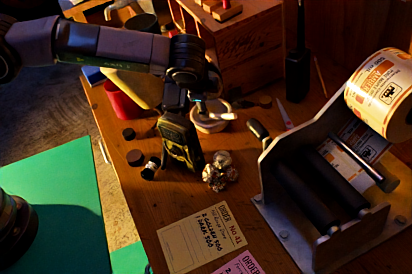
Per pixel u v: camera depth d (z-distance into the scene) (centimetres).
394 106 49.1
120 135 91.7
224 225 68.3
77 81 280.0
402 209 62.9
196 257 65.0
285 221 65.7
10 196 91.1
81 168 105.4
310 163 59.5
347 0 81.9
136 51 52.2
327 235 52.2
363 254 59.8
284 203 68.3
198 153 74.4
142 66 53.6
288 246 62.4
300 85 83.8
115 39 52.0
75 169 105.6
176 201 74.5
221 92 93.6
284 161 60.4
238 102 88.6
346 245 56.6
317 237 62.5
